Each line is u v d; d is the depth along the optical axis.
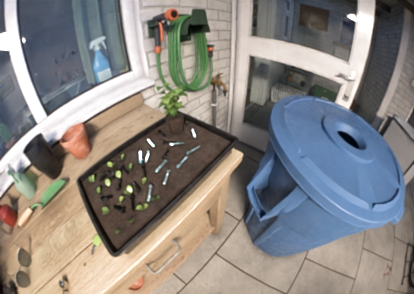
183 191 0.280
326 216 0.298
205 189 0.344
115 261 0.206
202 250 0.881
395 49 0.550
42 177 0.335
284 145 0.393
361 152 0.338
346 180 0.288
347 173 0.304
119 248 0.197
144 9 0.440
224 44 0.962
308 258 0.744
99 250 0.216
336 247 0.740
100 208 0.251
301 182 0.326
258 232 0.757
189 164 0.344
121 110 0.592
